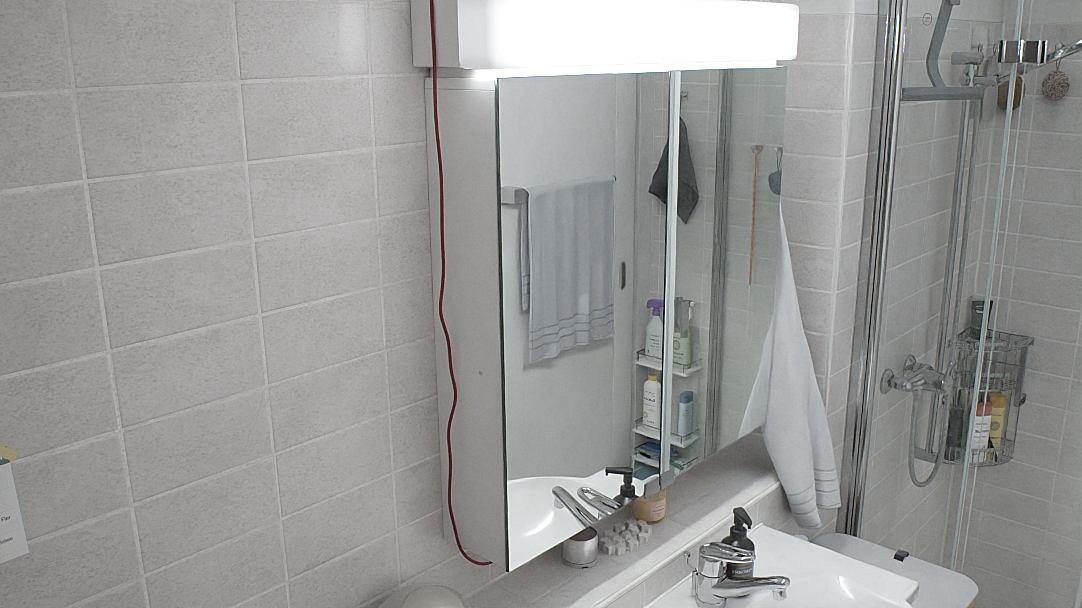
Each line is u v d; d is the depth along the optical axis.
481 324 1.377
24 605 1.052
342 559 1.399
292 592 1.340
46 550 1.061
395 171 1.345
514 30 1.244
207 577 1.229
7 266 0.978
